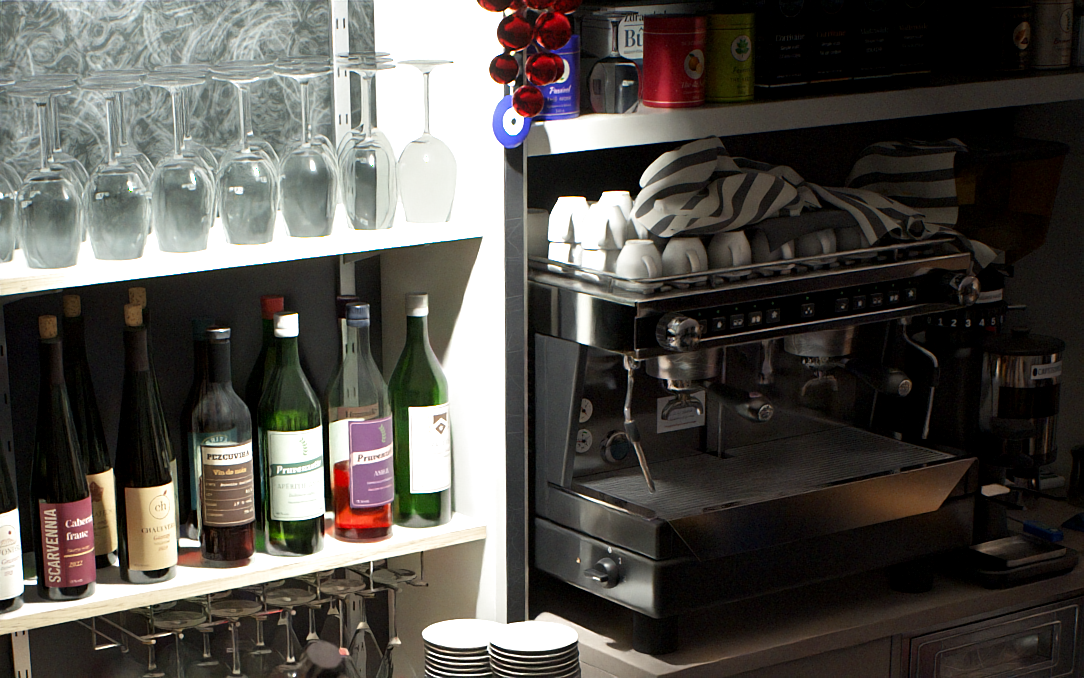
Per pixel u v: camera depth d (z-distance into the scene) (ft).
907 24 11.573
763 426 11.546
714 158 10.640
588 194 11.788
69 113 10.207
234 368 10.978
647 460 11.212
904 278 10.891
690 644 10.830
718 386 10.539
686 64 10.866
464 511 11.057
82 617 9.922
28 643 10.750
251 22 10.551
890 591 11.520
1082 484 12.814
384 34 10.830
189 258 9.739
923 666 11.389
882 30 11.475
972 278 10.899
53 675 10.903
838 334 10.987
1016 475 11.526
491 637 10.508
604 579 10.566
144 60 10.326
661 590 10.417
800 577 10.844
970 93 11.750
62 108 10.184
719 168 10.765
